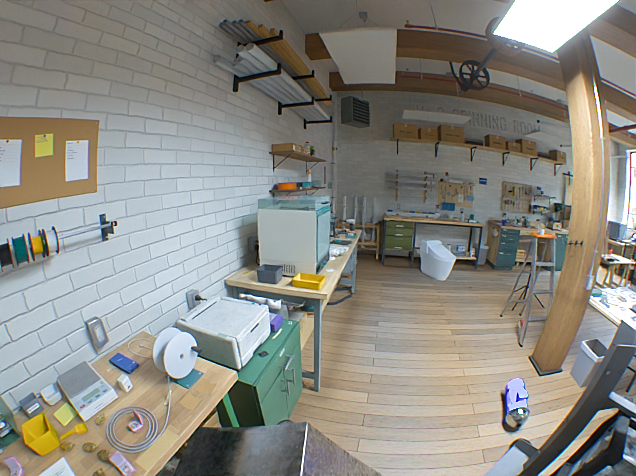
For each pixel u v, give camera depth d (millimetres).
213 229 1508
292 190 2181
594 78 710
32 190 402
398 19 2134
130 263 890
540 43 857
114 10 468
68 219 571
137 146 865
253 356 1111
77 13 324
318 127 3660
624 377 682
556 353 1242
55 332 475
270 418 1042
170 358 621
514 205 4217
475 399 1341
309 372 1661
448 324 2498
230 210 1681
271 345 1214
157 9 676
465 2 1439
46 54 297
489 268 4175
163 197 1075
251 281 1605
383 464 972
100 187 708
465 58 2287
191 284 1313
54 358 442
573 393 920
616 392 627
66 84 430
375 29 1403
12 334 295
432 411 1343
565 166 3564
